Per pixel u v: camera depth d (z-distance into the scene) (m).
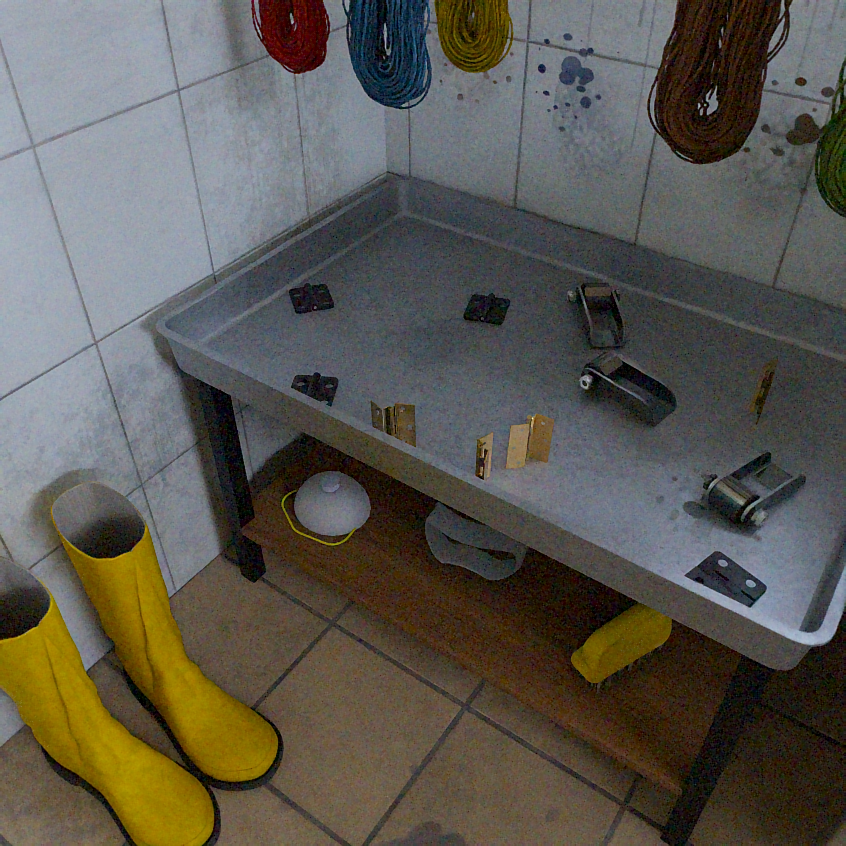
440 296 1.184
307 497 1.265
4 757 1.135
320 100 1.186
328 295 1.177
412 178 1.344
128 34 0.894
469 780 1.111
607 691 1.059
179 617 1.310
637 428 0.969
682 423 0.976
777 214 1.047
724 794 1.096
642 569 0.744
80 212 0.930
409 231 1.329
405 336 1.110
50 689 0.937
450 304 1.169
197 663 1.247
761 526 0.854
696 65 0.709
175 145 1.004
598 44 1.061
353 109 1.254
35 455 1.007
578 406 1.000
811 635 0.686
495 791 1.100
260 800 1.091
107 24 0.870
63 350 0.982
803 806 1.083
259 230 1.184
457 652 1.103
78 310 0.978
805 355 1.077
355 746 1.148
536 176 1.223
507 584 1.187
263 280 1.158
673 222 1.136
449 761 1.131
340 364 1.063
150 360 1.105
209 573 1.376
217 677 1.229
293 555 1.228
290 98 1.135
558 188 1.212
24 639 0.871
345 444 0.935
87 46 0.860
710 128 0.732
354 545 1.243
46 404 0.991
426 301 1.174
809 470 0.916
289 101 1.135
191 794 1.048
